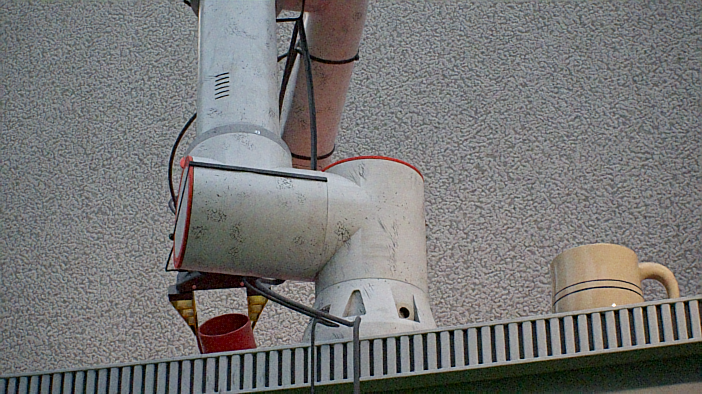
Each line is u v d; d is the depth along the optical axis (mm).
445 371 1217
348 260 1367
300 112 1792
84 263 3087
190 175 1356
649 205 2762
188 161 1386
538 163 2881
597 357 1193
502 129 2944
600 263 1311
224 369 1278
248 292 2055
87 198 3171
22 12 3519
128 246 3074
